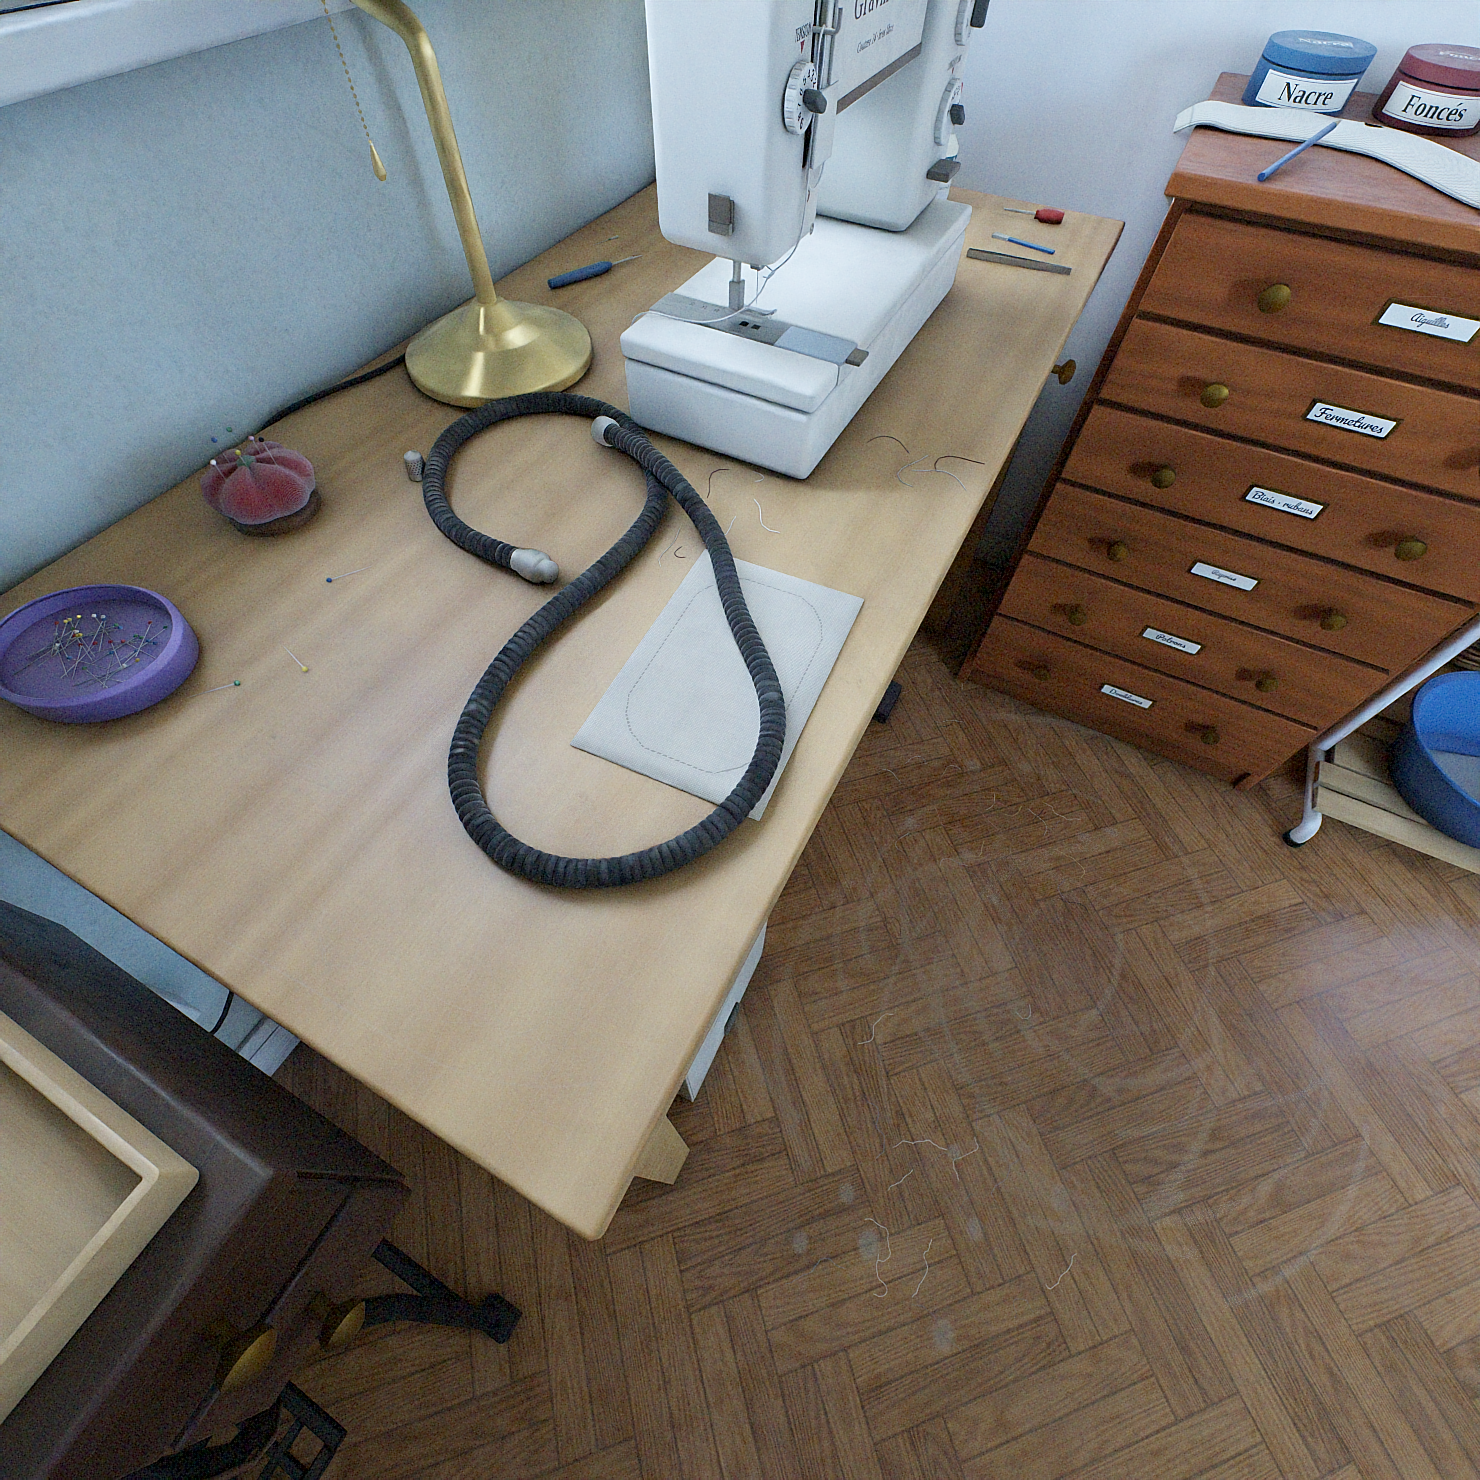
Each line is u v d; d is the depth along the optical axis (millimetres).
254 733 438
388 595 507
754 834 404
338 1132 472
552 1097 327
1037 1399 815
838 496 577
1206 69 907
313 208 594
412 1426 796
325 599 504
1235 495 899
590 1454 785
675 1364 828
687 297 589
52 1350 255
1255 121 759
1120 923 1137
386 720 445
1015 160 1066
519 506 565
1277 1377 829
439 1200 916
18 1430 248
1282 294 711
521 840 400
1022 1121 976
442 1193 920
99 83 451
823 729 446
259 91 528
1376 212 655
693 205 462
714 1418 803
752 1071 1007
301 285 610
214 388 582
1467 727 1241
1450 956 1113
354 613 497
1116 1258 891
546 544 540
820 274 615
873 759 1307
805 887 1164
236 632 485
